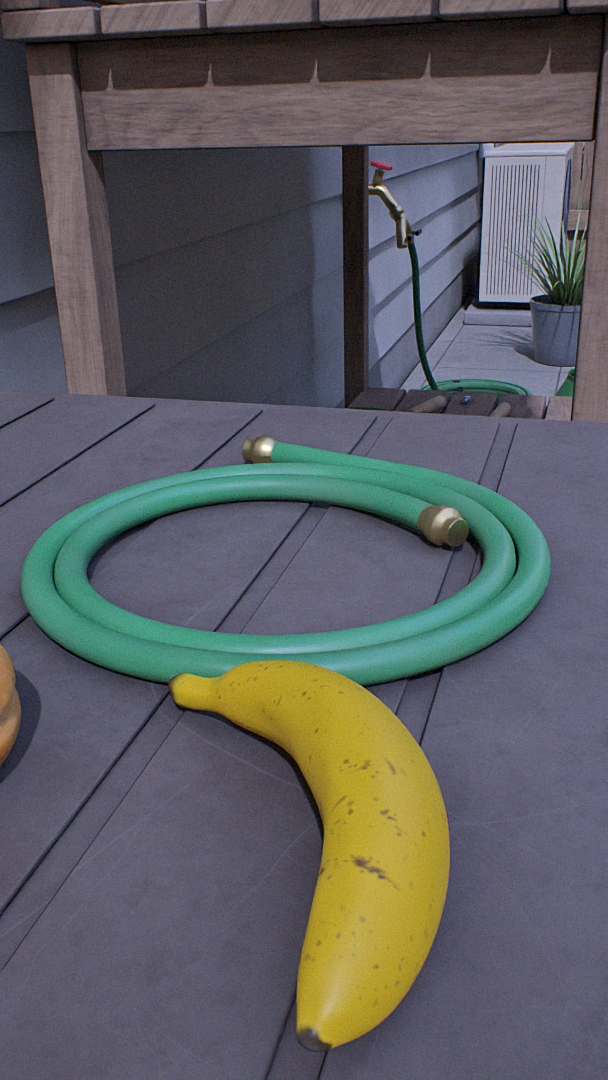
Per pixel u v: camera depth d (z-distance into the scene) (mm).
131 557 476
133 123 844
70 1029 229
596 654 380
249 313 1618
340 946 219
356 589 437
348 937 220
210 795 307
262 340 1714
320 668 311
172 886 271
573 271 3023
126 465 603
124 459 614
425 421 672
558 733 333
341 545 483
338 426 667
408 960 225
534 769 315
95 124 854
